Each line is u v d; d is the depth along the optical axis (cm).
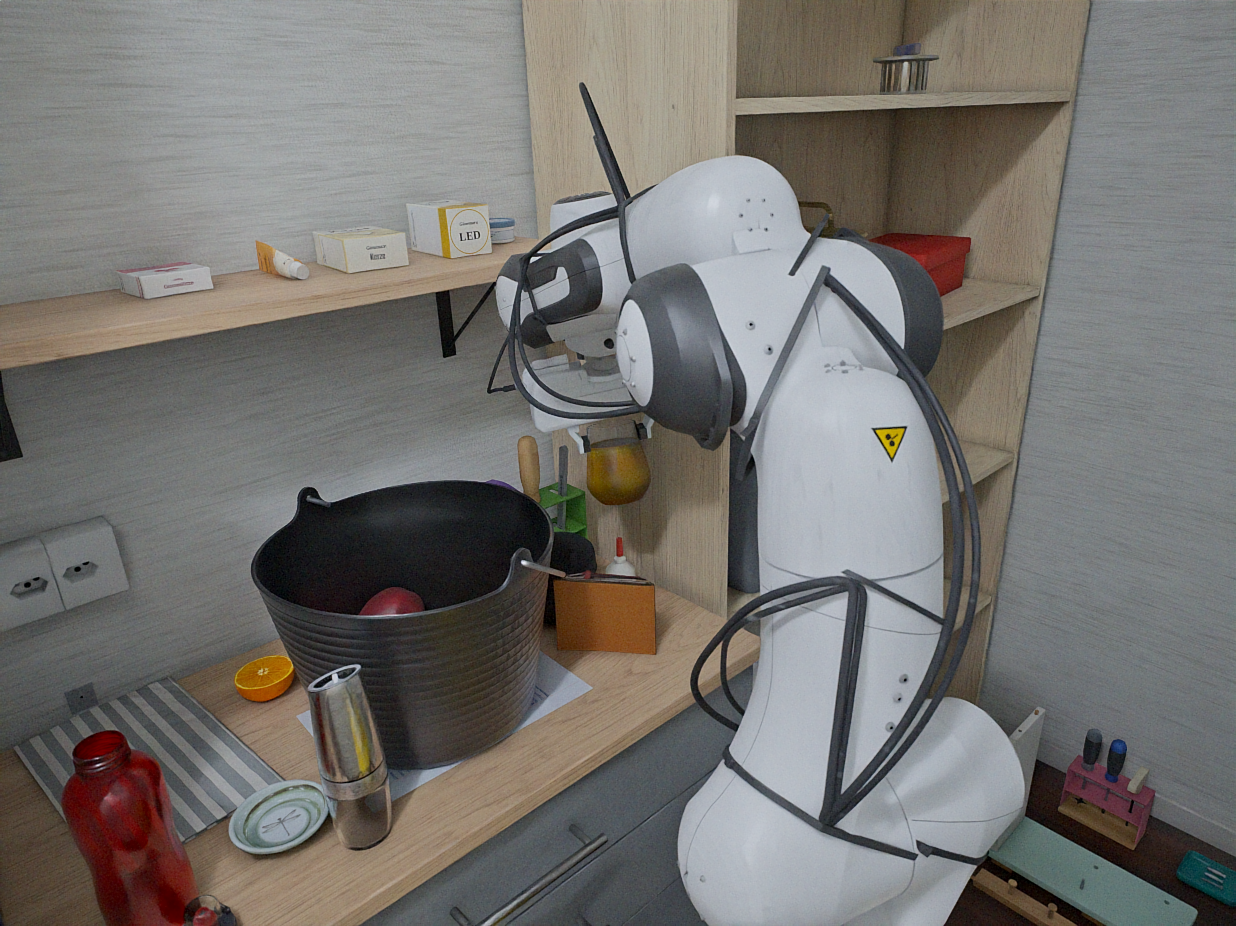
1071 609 196.3
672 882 117.9
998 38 165.7
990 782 55.9
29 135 87.3
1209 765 183.5
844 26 165.6
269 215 105.3
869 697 49.2
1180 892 176.2
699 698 61.7
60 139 89.1
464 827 86.5
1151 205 161.6
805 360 50.9
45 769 95.7
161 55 93.2
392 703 87.7
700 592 127.2
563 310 76.8
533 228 132.5
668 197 60.5
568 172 122.0
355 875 81.5
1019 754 174.8
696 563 126.0
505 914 88.1
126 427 100.7
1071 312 177.7
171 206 97.7
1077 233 172.5
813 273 52.7
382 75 110.2
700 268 53.0
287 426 114.0
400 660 84.6
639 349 51.9
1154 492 175.9
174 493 106.4
